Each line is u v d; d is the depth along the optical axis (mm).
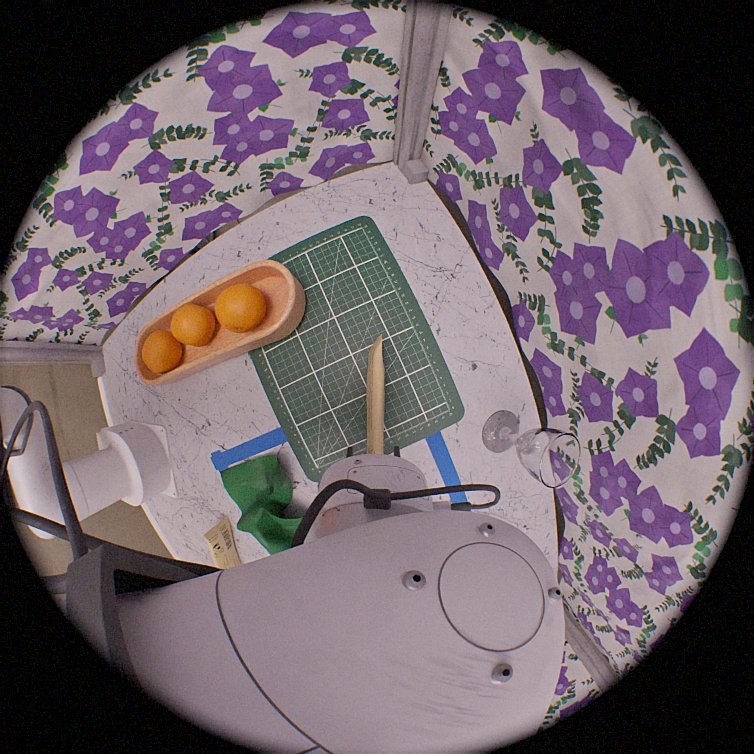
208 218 248
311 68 88
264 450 295
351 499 105
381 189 277
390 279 281
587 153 66
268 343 271
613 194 73
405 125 182
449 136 179
